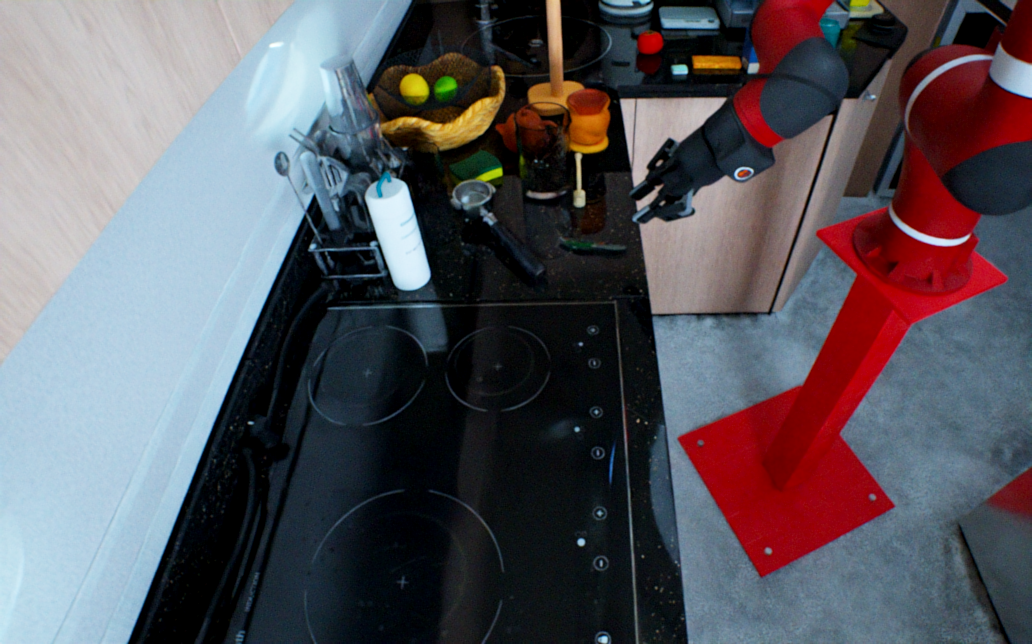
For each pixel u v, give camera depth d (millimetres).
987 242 2163
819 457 1467
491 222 975
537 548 648
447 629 595
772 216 1634
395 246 865
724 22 1521
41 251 251
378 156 1033
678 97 1355
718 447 1674
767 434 1687
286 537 673
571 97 1027
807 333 1936
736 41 1476
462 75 1305
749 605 1387
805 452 1386
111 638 512
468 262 973
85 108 276
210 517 666
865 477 1566
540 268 913
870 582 1388
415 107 1191
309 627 602
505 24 1640
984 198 601
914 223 855
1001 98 528
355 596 623
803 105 632
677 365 1893
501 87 1196
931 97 655
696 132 750
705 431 1713
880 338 1044
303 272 944
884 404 1726
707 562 1470
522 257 927
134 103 311
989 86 541
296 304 918
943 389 1740
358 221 964
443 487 706
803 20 650
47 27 252
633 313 873
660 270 1823
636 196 886
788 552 1453
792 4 665
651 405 766
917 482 1550
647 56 1437
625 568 625
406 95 1165
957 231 828
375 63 1328
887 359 1142
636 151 1495
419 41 1605
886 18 1458
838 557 1441
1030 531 1167
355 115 954
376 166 1043
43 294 252
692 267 1806
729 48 1448
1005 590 1236
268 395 822
